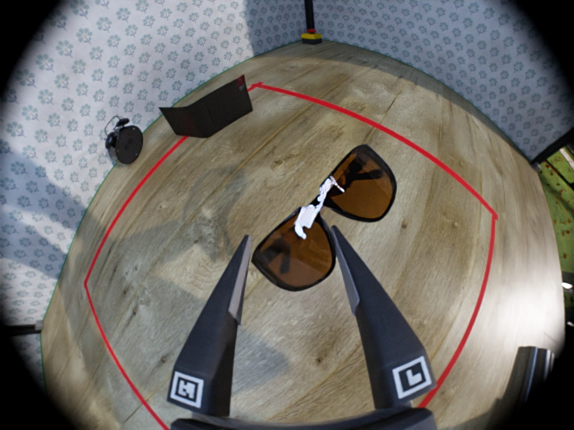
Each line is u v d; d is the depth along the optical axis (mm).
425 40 324
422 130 295
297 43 612
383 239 213
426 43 333
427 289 174
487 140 282
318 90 371
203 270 217
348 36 547
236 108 318
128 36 158
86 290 198
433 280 178
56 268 200
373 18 384
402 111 324
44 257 157
